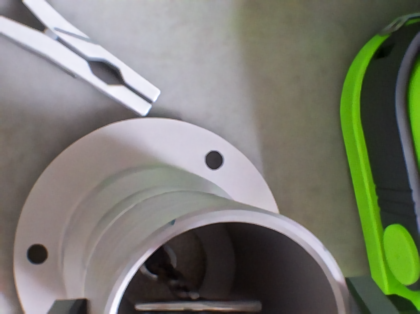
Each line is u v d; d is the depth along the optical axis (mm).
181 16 236
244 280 204
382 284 242
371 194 238
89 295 151
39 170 227
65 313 142
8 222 225
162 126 228
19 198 225
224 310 159
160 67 235
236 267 213
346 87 243
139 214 154
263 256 182
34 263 221
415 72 211
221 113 240
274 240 159
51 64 227
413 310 138
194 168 231
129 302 207
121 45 232
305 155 247
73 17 228
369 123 229
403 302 143
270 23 243
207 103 239
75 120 229
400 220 223
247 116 242
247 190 235
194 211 129
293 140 246
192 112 238
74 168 222
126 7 232
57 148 228
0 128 223
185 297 164
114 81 231
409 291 230
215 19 239
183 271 224
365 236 248
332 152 249
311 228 248
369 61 235
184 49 236
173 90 236
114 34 231
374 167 233
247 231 184
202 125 238
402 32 226
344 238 251
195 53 237
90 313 145
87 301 153
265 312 181
